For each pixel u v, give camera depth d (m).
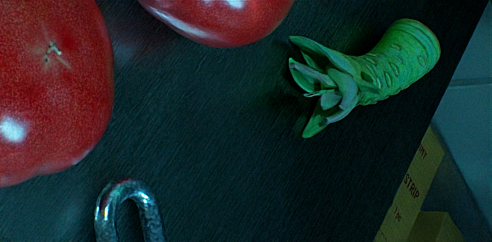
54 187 0.396
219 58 0.474
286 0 0.430
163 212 0.442
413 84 0.609
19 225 0.382
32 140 0.324
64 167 0.348
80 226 0.405
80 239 0.405
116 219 0.404
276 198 0.503
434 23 0.631
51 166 0.342
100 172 0.414
